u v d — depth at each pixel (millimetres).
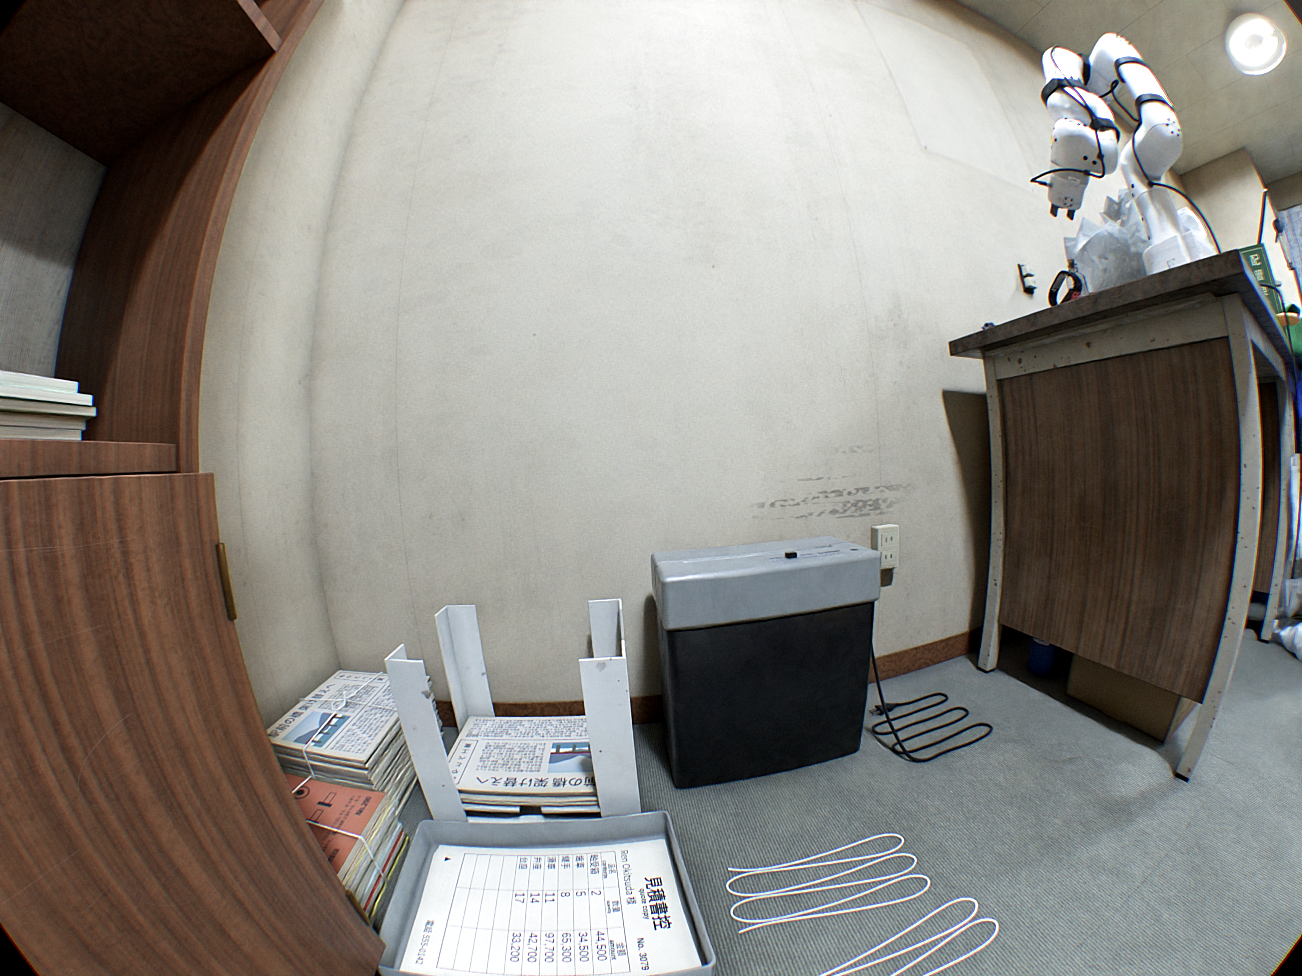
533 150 726
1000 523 733
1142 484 402
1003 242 843
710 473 781
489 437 741
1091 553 507
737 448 784
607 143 740
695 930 310
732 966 258
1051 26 698
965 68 831
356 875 282
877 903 302
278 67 171
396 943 239
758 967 252
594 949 283
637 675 780
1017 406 677
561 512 758
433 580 738
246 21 111
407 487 728
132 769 79
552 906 342
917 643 841
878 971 211
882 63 797
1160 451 365
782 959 257
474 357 733
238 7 92
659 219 756
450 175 710
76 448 91
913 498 825
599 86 731
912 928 251
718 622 565
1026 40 864
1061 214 875
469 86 700
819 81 780
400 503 728
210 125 159
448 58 688
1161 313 315
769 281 781
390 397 719
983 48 844
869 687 813
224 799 137
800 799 520
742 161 768
